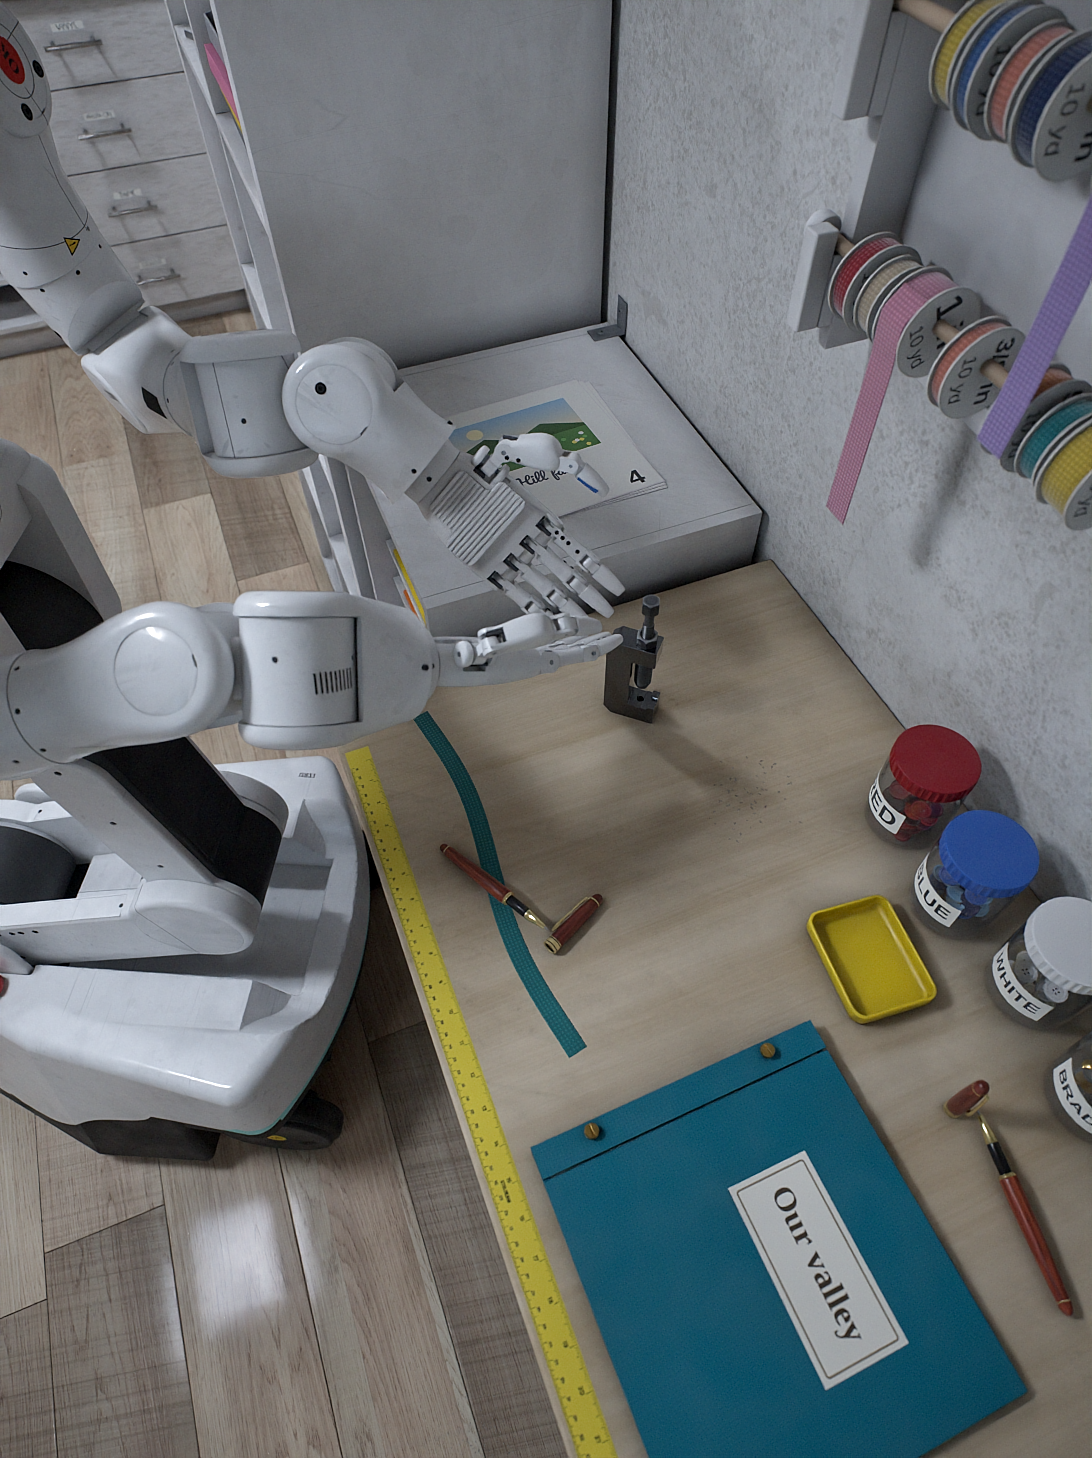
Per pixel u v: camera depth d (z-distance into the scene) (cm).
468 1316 134.5
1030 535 64.3
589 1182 61.6
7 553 78.7
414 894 75.6
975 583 71.0
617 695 84.3
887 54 55.0
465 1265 138.3
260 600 54.9
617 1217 60.4
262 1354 131.8
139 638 55.0
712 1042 68.3
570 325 118.4
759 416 92.6
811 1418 54.4
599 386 109.3
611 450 101.7
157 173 256.8
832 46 67.5
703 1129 63.6
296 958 135.5
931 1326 57.0
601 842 78.4
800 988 70.7
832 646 91.4
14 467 78.1
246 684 56.7
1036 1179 62.7
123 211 256.9
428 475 69.8
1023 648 68.3
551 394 108.0
